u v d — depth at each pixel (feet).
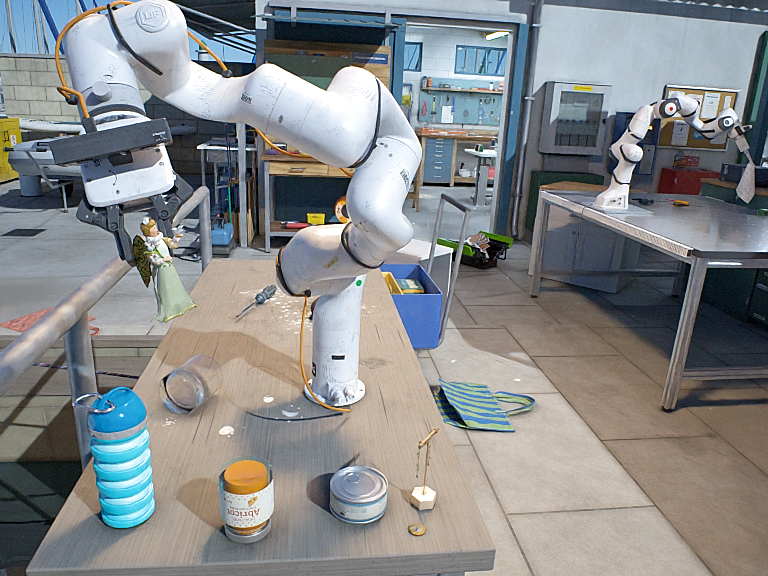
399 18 18.148
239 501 2.468
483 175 27.476
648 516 6.889
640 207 12.150
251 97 2.358
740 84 20.379
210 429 3.431
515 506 6.979
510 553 6.227
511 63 19.211
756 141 15.688
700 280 8.649
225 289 5.912
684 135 20.680
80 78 2.209
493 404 9.222
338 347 3.684
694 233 9.707
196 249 17.666
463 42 33.507
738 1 19.443
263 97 2.357
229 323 5.040
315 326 3.707
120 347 10.726
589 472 7.704
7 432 11.009
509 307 13.975
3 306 12.457
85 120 2.042
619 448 8.289
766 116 15.457
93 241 18.163
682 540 6.509
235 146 20.124
